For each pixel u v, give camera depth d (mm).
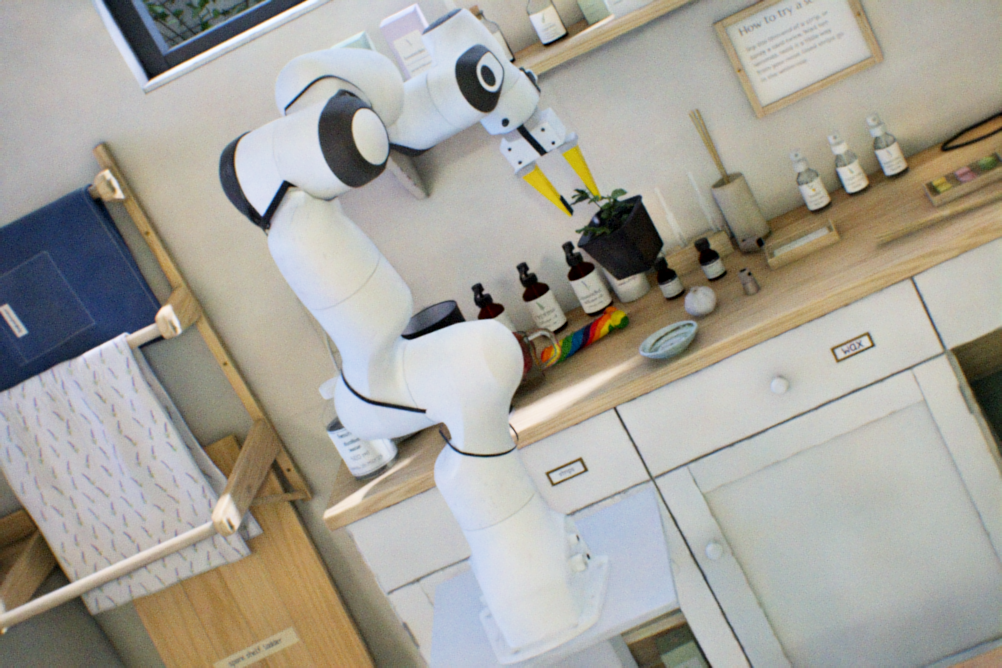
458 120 2492
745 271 2828
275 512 3295
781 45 3018
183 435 3149
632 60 3042
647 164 3103
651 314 2973
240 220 3165
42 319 3134
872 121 2978
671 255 3066
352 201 3146
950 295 2696
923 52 3019
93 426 3115
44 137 3128
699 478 2814
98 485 3144
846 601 2884
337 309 2158
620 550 2404
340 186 2140
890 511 2828
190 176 3142
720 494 2829
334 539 3370
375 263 2166
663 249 3081
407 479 2824
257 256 3187
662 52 3036
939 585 2868
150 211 3166
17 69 3089
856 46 3013
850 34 3007
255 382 3269
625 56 3041
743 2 3002
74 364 3077
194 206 3160
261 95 3088
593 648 2368
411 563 2883
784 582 2877
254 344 3244
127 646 3465
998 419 3016
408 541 2870
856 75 3036
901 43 3015
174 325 3047
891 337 2722
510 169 3115
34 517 3171
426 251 3171
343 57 2231
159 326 3038
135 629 3452
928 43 3013
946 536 2838
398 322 2192
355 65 2233
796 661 2924
